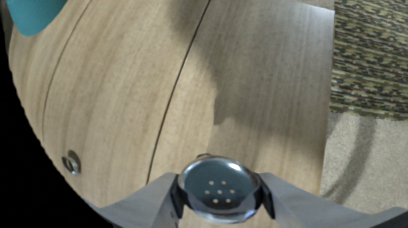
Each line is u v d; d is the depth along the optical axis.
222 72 0.230
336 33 1.273
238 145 0.188
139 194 0.058
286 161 0.188
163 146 0.168
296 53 0.263
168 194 0.071
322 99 0.235
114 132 0.157
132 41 0.222
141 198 0.055
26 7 0.143
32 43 0.162
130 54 0.212
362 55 1.220
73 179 0.089
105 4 0.237
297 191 0.083
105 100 0.173
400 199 0.746
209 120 0.196
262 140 0.196
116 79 0.191
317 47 0.274
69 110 0.147
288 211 0.063
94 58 0.194
